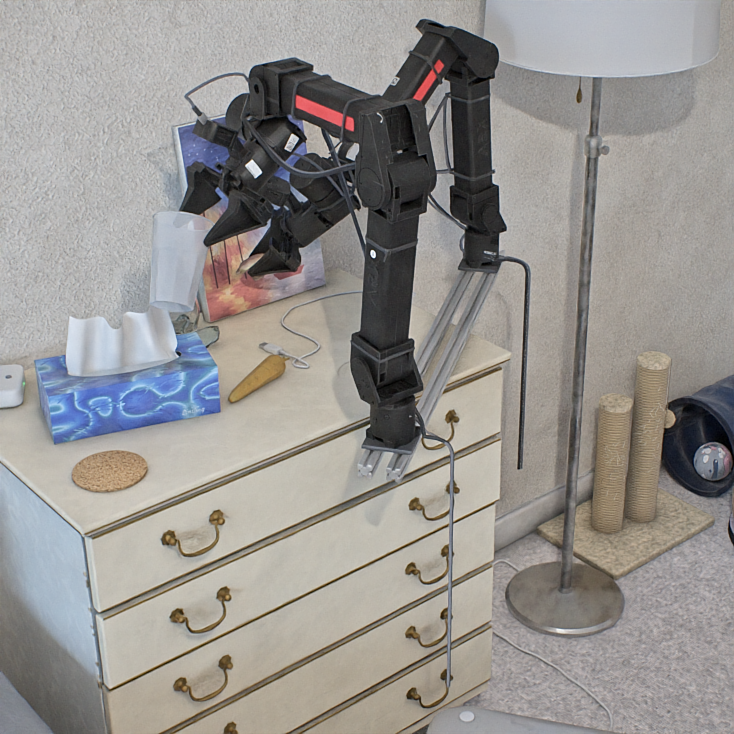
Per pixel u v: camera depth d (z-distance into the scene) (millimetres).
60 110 2031
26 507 1900
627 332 3126
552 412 3051
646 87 2868
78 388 1900
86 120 2064
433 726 2156
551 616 2828
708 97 3014
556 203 2814
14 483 1909
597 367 3100
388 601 2185
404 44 2408
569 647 2770
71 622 1895
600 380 3124
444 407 2099
